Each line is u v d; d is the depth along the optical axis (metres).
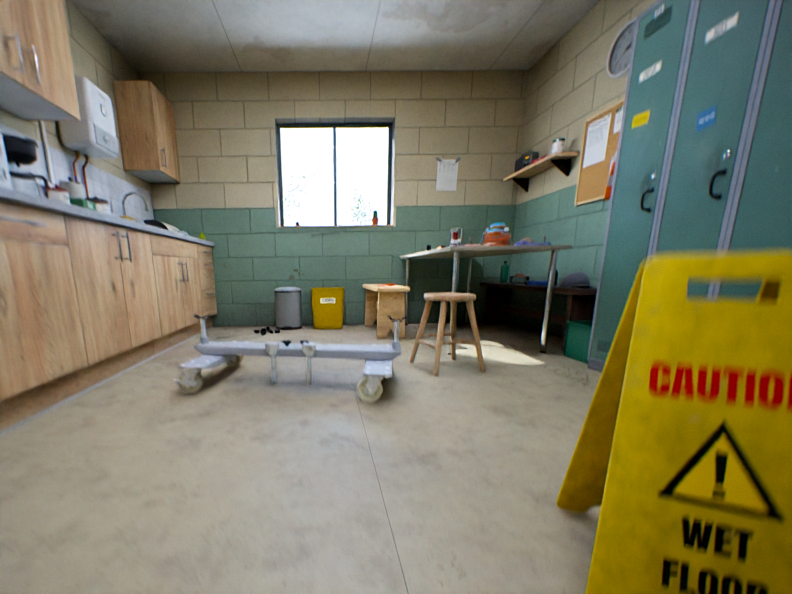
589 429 0.749
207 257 3.523
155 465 1.091
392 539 0.777
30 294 1.385
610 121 2.424
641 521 0.546
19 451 1.191
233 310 3.828
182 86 3.368
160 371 2.139
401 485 0.972
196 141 3.471
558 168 2.860
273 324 3.867
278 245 3.692
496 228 2.327
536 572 0.688
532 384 1.800
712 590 0.506
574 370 2.034
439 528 0.808
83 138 2.299
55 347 1.509
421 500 0.907
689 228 1.478
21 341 1.340
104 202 1.949
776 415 0.491
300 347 1.829
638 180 1.711
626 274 1.788
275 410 1.511
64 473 1.055
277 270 3.746
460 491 0.942
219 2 2.486
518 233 3.616
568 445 1.177
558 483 0.971
